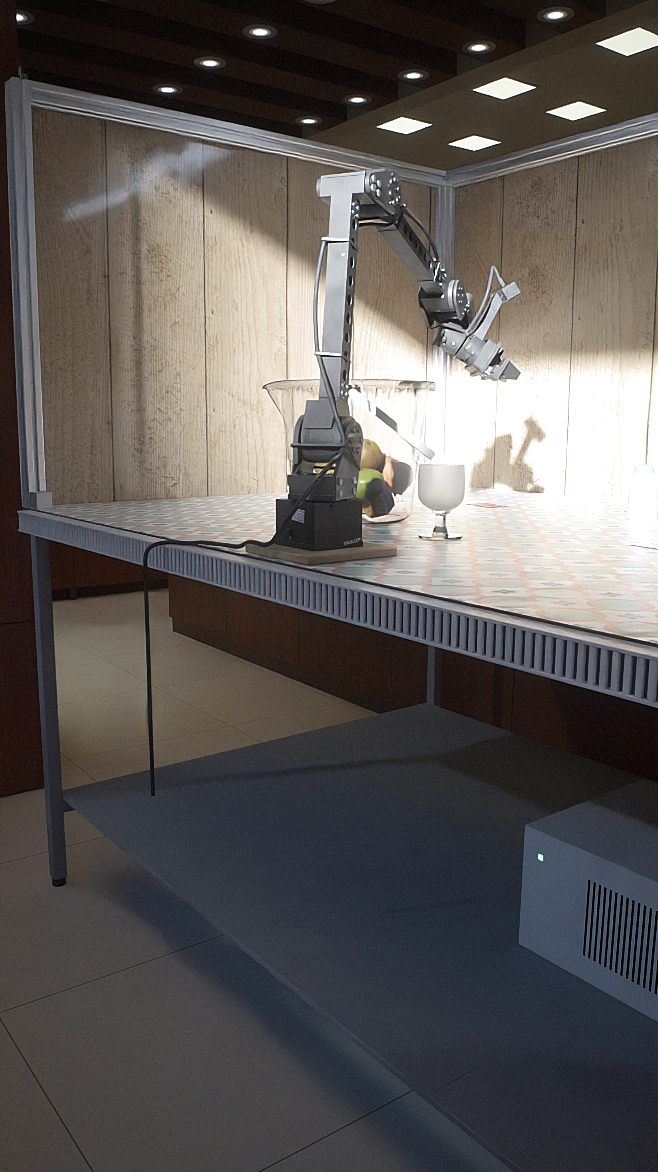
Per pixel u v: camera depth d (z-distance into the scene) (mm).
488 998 1408
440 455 2751
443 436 2747
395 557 1316
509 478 2596
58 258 2023
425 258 1638
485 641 940
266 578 1244
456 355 1817
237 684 3912
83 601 5676
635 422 2255
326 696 3748
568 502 2223
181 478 2288
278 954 1526
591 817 1546
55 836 2175
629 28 3670
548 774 2315
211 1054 1614
